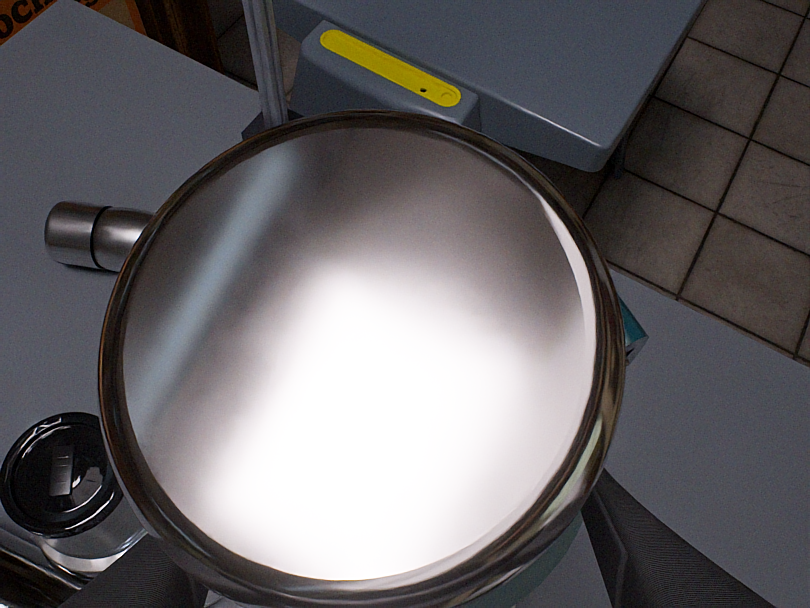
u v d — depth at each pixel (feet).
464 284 0.291
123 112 2.628
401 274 0.295
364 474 0.269
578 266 0.289
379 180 0.310
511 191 0.303
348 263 0.298
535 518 0.260
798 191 5.867
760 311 5.308
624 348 0.286
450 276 0.292
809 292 5.406
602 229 5.601
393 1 3.109
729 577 0.347
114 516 1.105
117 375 0.292
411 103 2.890
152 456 0.279
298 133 0.322
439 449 0.269
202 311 0.297
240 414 0.281
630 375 2.212
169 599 0.350
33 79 2.686
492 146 0.314
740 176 5.917
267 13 2.119
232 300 0.298
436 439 0.271
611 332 0.282
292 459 0.273
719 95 6.349
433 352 0.282
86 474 1.073
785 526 2.011
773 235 5.645
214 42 4.690
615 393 0.276
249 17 2.114
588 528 0.433
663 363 2.236
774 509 2.032
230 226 0.309
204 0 4.393
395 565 0.257
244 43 6.404
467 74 2.919
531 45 3.016
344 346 0.286
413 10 3.088
